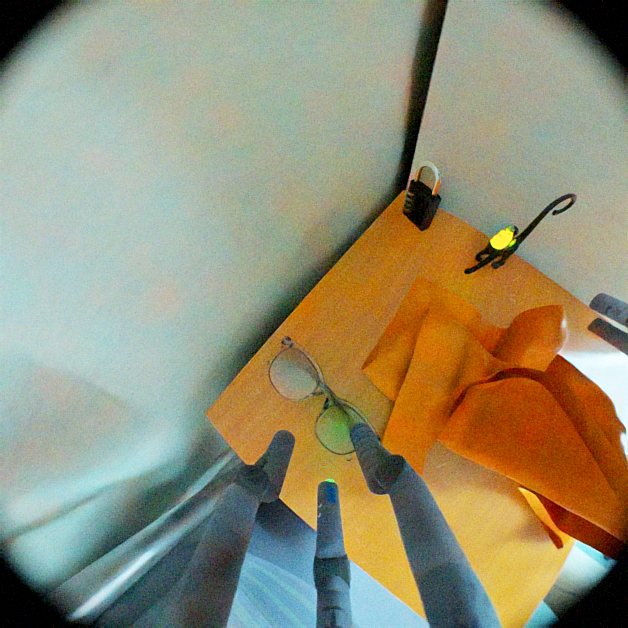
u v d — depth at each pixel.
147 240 0.095
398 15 0.092
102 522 0.197
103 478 0.155
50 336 0.070
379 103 0.157
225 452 0.538
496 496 0.117
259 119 0.097
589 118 0.079
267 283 0.225
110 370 0.114
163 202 0.090
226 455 0.546
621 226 0.103
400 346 0.171
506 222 0.207
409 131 0.239
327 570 0.050
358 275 0.228
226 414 0.196
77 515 0.141
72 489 0.121
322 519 0.073
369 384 0.185
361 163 0.210
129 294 0.102
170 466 0.296
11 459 0.067
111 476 0.166
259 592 0.128
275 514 0.274
